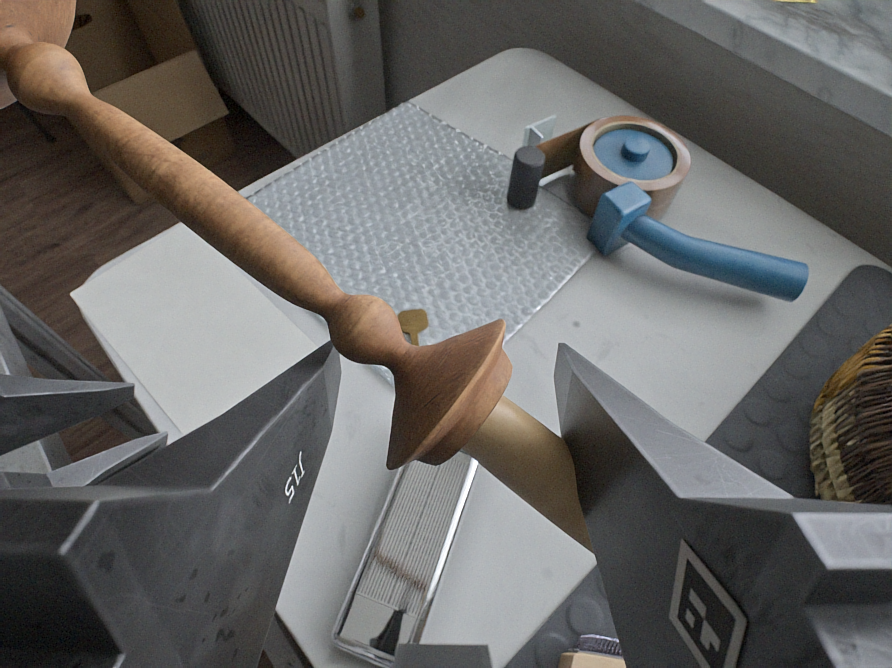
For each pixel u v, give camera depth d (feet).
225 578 0.256
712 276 1.439
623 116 1.642
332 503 1.193
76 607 0.168
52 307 4.216
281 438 0.306
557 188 1.710
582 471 0.354
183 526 0.218
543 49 2.426
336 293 0.369
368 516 1.181
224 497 0.249
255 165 5.104
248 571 0.280
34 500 0.169
